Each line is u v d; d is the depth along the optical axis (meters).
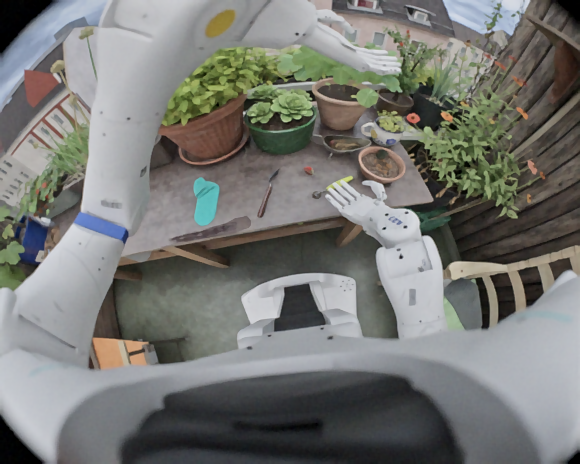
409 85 0.606
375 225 0.366
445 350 0.061
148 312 1.204
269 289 0.978
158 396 0.060
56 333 0.069
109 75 0.065
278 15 0.093
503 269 0.681
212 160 0.676
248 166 0.675
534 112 0.397
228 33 0.086
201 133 0.502
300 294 0.743
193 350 1.136
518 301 0.636
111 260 0.181
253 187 0.647
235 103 0.465
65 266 0.111
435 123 0.766
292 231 1.037
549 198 0.507
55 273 0.098
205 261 1.022
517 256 0.759
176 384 0.074
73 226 0.149
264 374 0.108
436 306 0.250
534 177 0.559
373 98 0.539
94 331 0.854
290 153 0.694
